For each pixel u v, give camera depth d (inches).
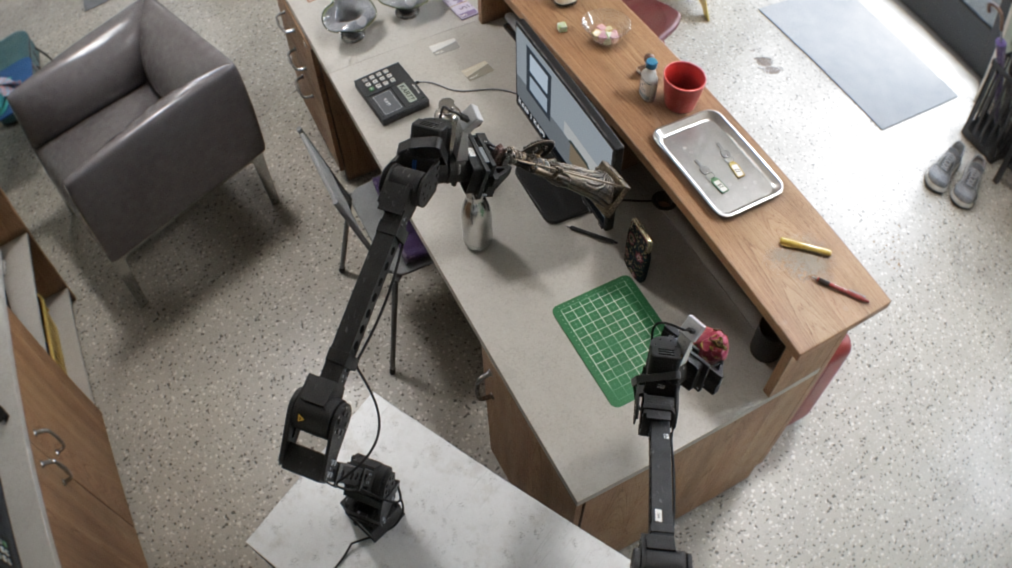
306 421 48.86
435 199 86.07
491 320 78.31
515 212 85.01
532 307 79.00
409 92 92.84
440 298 114.63
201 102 99.45
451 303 114.18
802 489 98.95
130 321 113.33
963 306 112.66
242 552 95.69
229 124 105.44
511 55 97.77
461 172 56.35
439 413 105.53
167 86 105.64
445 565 66.02
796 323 66.27
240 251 119.47
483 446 103.08
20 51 134.30
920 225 120.68
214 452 102.71
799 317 66.56
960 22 138.40
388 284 115.97
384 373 108.64
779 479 99.79
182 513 98.20
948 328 110.72
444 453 71.28
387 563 66.12
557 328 77.75
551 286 80.21
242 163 112.19
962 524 94.92
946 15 141.26
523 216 84.72
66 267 118.73
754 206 72.72
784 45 142.63
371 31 100.83
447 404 106.19
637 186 86.67
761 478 99.96
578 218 84.50
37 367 82.56
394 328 101.63
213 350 110.69
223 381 108.16
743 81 137.18
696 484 87.12
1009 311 112.02
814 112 133.41
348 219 85.34
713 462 82.72
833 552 94.35
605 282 80.37
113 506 89.35
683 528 96.90
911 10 150.44
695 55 140.64
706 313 78.37
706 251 82.18
